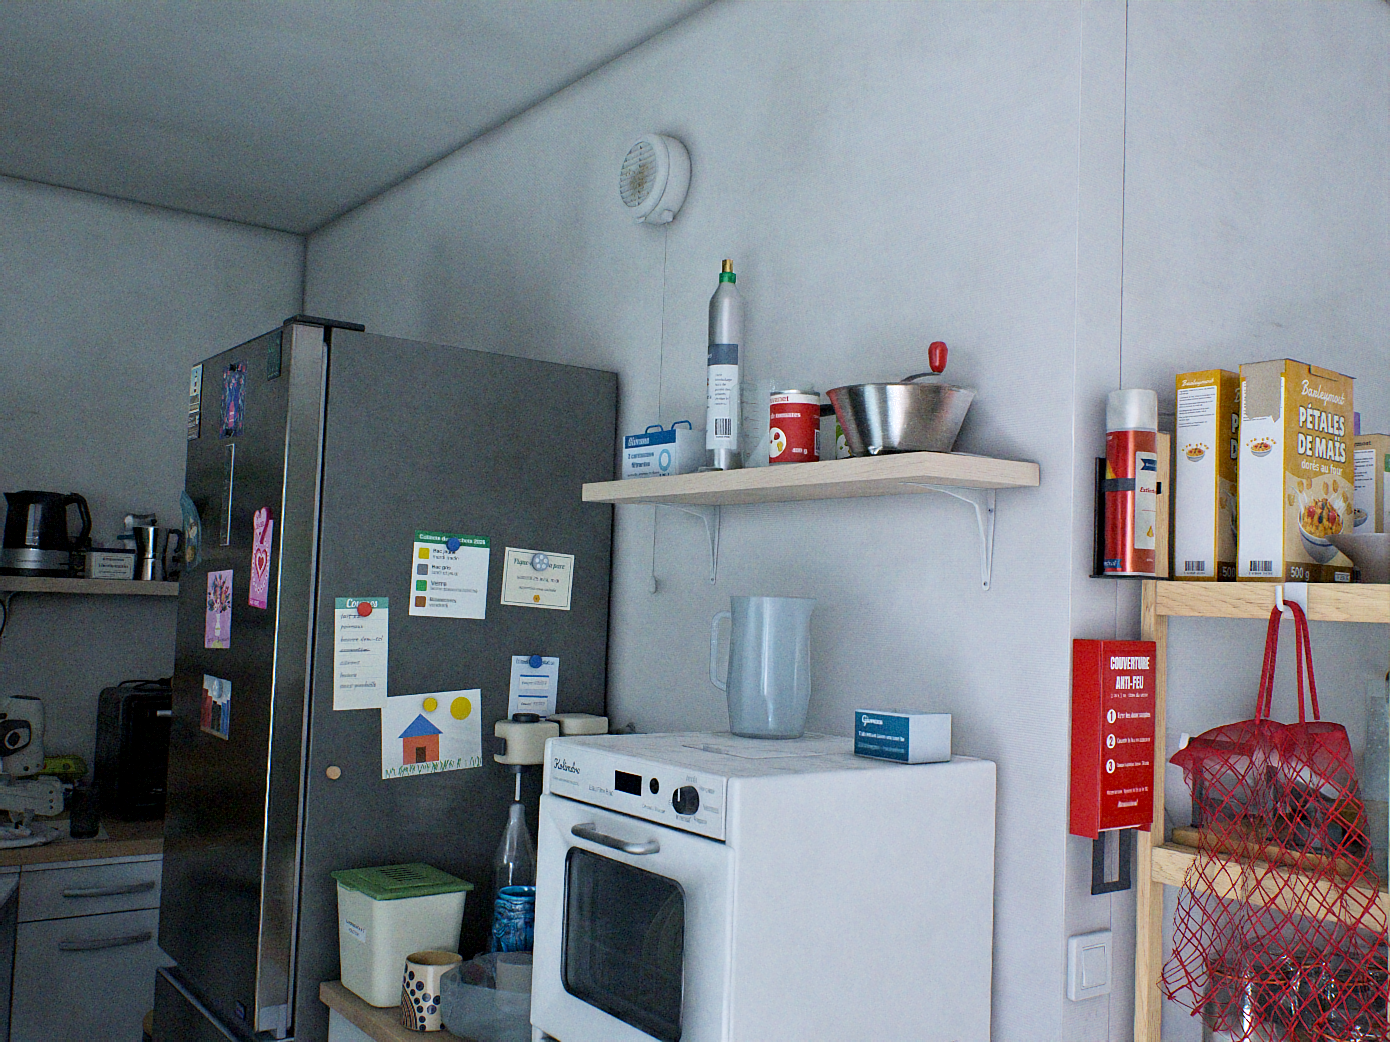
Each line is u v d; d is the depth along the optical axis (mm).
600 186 2675
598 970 1753
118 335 3760
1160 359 1801
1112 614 1721
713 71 2379
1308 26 2066
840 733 1996
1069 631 1668
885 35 2015
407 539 2264
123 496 3757
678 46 2476
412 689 2263
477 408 2352
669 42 2502
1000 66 1822
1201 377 1732
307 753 2159
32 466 3616
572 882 1666
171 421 3842
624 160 2477
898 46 1990
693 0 2388
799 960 1446
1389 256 2209
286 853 2124
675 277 2435
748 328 2246
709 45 2394
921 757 1598
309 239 4077
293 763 2135
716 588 2271
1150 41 1806
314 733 2156
